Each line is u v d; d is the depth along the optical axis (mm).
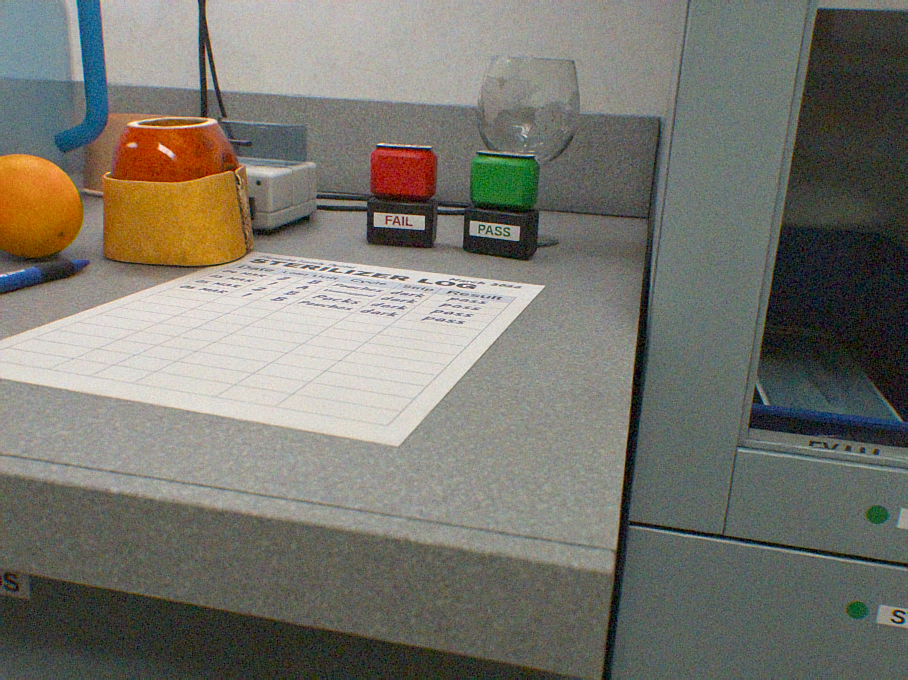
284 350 422
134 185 558
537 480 302
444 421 348
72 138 750
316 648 316
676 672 540
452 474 303
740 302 469
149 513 280
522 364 421
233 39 941
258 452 312
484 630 264
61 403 347
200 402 353
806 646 516
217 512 274
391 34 902
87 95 737
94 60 727
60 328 438
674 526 513
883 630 503
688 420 494
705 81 442
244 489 285
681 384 489
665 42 846
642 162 864
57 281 527
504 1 869
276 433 329
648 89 862
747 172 450
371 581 268
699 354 482
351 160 930
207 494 280
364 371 399
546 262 652
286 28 925
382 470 303
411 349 433
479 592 260
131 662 338
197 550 279
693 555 516
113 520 284
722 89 441
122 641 336
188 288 526
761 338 476
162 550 283
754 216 455
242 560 277
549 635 259
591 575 251
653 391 493
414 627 269
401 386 383
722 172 452
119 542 285
